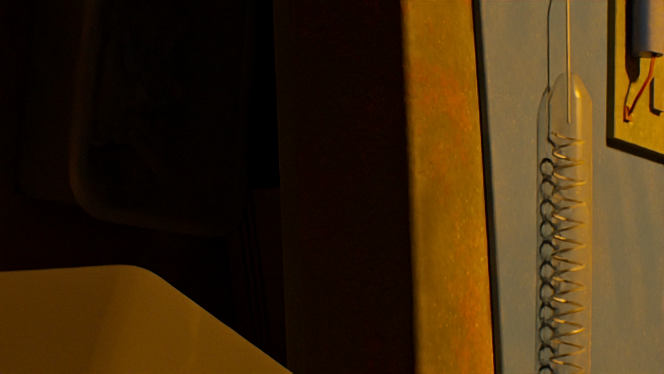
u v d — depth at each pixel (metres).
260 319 0.757
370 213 0.326
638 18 0.388
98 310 0.116
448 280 0.326
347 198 0.330
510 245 0.343
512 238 0.343
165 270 0.733
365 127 0.326
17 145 0.658
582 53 0.376
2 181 0.650
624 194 0.393
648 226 0.405
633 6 0.391
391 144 0.321
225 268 0.769
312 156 0.338
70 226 0.683
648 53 0.389
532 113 0.354
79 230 0.687
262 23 0.801
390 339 0.322
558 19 0.367
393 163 0.321
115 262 0.705
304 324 0.341
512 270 0.343
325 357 0.336
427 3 0.323
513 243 0.344
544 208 0.356
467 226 0.333
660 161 0.413
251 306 0.760
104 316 0.115
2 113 0.652
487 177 0.339
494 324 0.340
